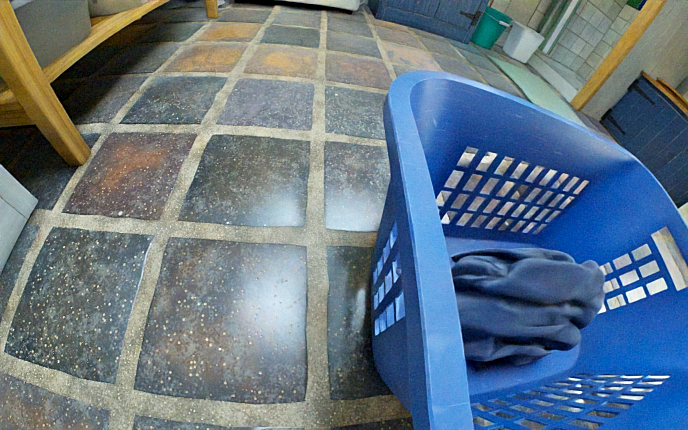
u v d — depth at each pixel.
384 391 0.290
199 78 0.608
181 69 0.625
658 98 0.872
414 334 0.096
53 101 0.280
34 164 0.352
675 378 0.144
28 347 0.197
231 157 0.465
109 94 0.515
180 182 0.413
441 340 0.089
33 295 0.236
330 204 0.447
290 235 0.399
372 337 0.320
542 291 0.230
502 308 0.245
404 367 0.160
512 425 0.179
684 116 0.735
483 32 1.376
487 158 0.642
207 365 0.267
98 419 0.189
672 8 0.582
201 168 0.437
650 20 0.681
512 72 1.248
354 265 0.389
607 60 0.986
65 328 0.233
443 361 0.084
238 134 0.508
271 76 0.669
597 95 1.143
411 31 1.256
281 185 0.450
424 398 0.078
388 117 0.177
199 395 0.244
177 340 0.274
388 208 0.255
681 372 0.149
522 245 0.477
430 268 0.106
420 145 0.155
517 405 0.230
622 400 0.155
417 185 0.134
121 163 0.405
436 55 1.068
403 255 0.122
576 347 0.358
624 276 0.501
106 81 0.547
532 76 1.356
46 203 0.319
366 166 0.519
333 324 0.331
